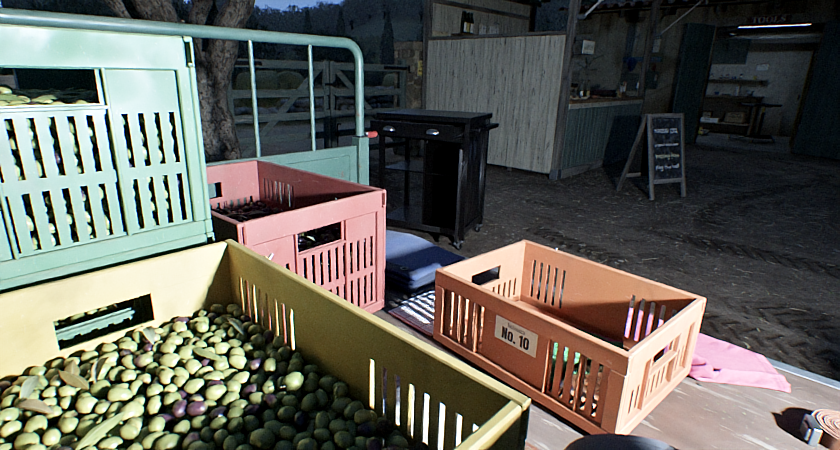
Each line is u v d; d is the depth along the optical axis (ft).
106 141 2.030
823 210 14.861
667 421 2.588
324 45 4.842
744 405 2.731
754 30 29.135
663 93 30.465
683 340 2.806
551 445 2.401
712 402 2.750
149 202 2.216
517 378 2.756
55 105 1.872
